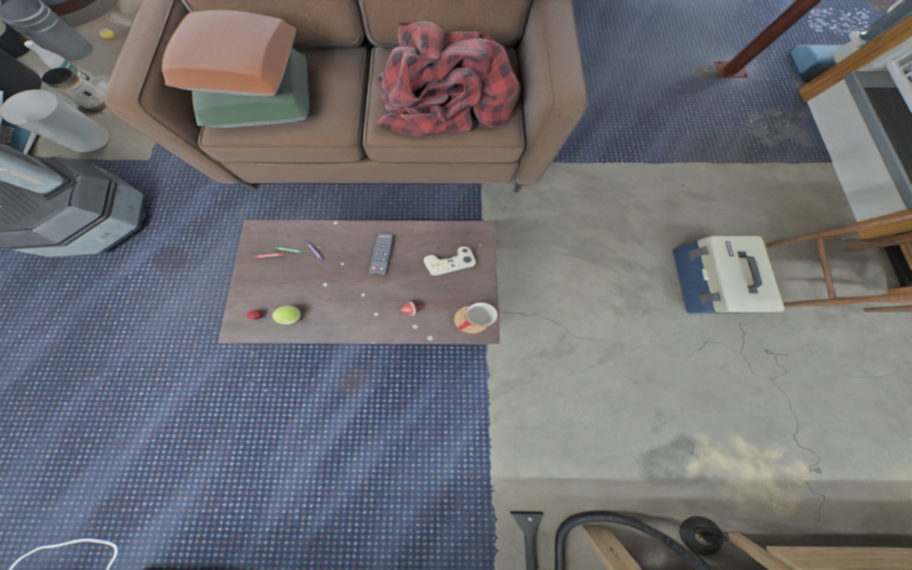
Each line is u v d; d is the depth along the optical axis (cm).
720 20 166.9
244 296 81.6
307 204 135.7
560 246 129.7
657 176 139.3
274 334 78.6
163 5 89.2
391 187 138.0
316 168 111.7
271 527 101.1
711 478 104.7
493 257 84.3
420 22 76.5
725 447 107.4
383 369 115.3
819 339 117.9
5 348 118.4
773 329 119.1
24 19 140.3
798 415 110.2
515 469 105.8
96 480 105.3
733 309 102.7
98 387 114.0
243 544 99.8
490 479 104.8
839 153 138.1
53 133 130.6
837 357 115.9
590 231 131.6
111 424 110.4
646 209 134.5
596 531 97.8
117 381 114.6
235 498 103.5
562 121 83.7
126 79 80.5
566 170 140.5
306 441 108.4
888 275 125.1
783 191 136.6
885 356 115.9
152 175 140.6
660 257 128.0
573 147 143.6
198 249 129.8
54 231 108.7
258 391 113.3
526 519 99.6
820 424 109.3
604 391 112.9
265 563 98.3
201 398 112.7
